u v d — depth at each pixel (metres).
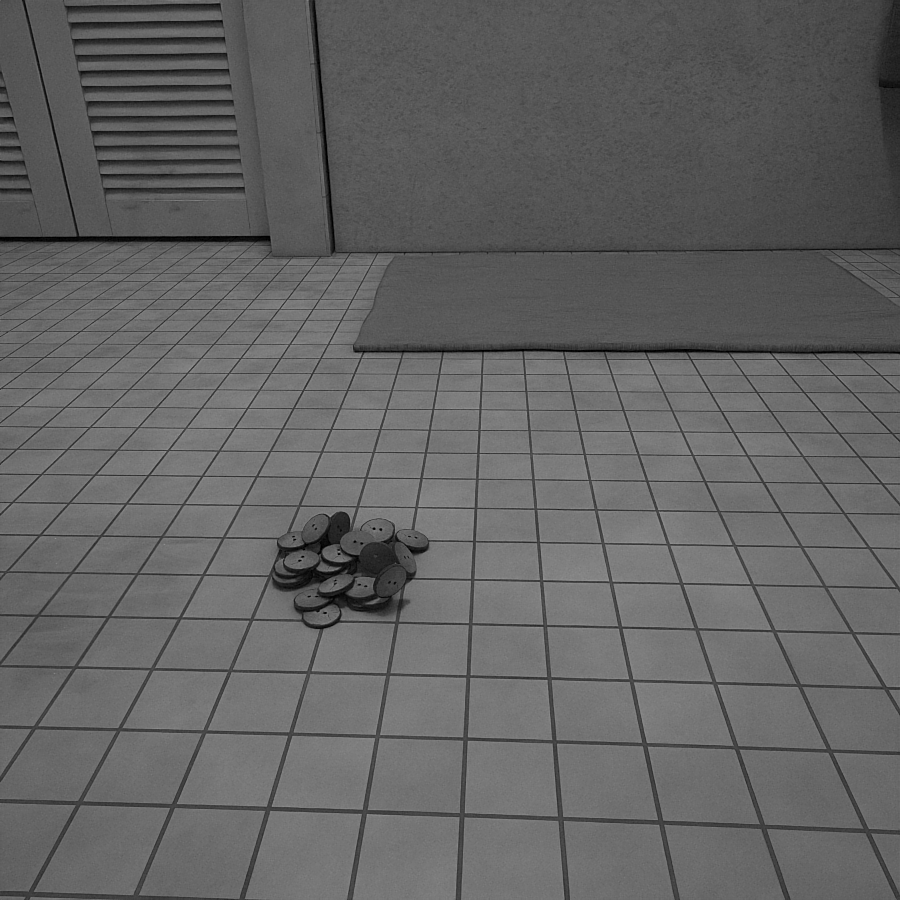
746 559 0.633
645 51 1.358
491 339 1.063
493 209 1.489
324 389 0.952
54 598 0.605
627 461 0.780
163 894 0.396
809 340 1.038
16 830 0.429
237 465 0.787
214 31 1.468
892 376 0.955
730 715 0.491
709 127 1.406
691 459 0.781
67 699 0.513
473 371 0.994
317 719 0.493
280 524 0.691
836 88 1.368
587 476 0.755
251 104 1.517
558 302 1.219
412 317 1.160
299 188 1.465
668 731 0.480
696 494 0.722
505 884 0.396
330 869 0.405
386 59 1.385
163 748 0.476
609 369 0.991
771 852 0.410
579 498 0.720
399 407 0.902
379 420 0.873
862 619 0.567
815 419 0.855
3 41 1.493
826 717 0.488
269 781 0.453
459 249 1.526
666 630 0.560
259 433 0.850
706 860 0.406
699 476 0.751
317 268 1.445
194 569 0.635
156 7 1.464
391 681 0.521
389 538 0.643
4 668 0.539
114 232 1.643
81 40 1.496
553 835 0.420
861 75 1.358
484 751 0.469
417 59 1.382
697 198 1.461
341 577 0.603
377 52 1.381
